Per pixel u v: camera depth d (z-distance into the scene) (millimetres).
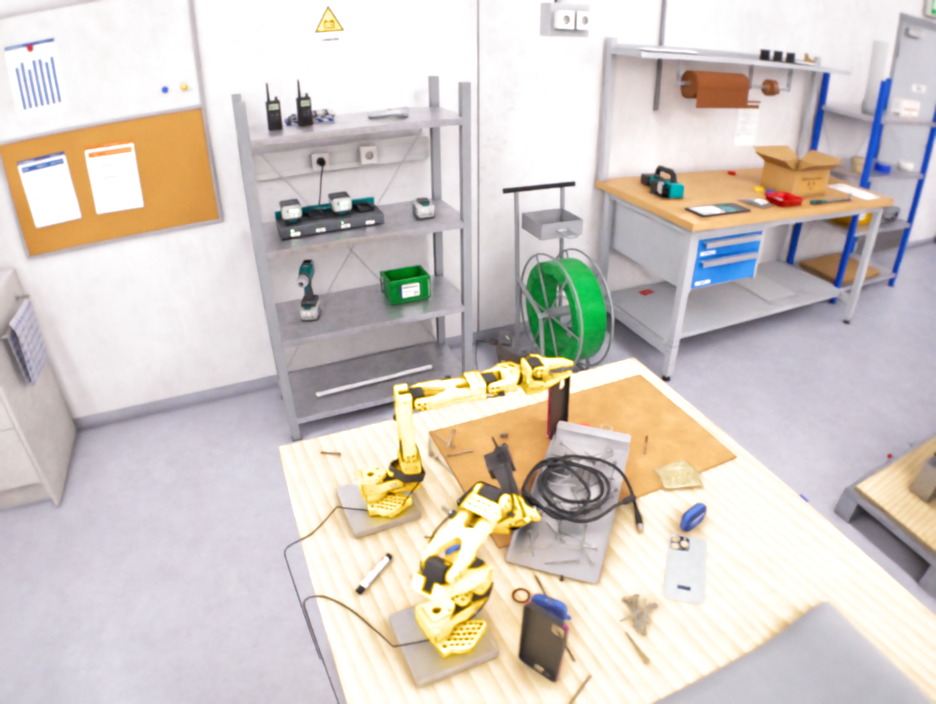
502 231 3139
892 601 886
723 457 1252
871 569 954
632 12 2798
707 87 2767
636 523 1092
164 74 2125
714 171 3460
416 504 1136
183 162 2326
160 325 2629
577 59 2819
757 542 1039
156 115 2188
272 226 2470
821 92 3525
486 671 839
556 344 2996
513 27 2616
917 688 709
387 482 1106
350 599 956
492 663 851
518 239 2895
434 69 2579
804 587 938
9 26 1775
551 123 2942
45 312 2362
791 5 3143
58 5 1819
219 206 2477
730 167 3563
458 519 809
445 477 1226
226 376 2895
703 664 828
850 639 797
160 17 2011
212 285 2649
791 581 952
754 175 3426
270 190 2555
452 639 854
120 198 2280
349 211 2415
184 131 2267
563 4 2172
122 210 2307
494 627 910
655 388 1493
